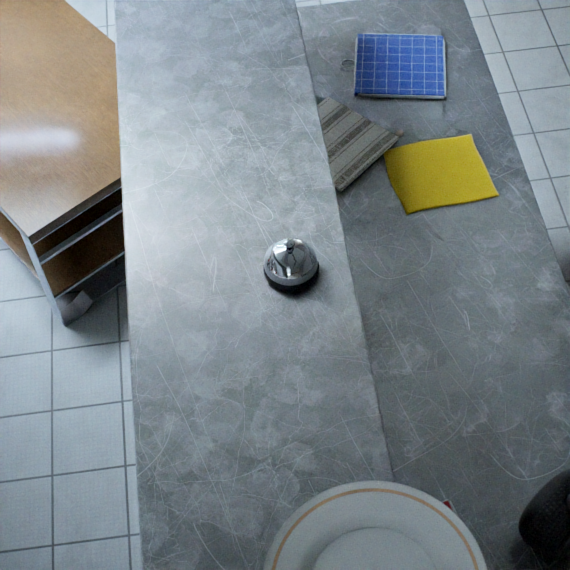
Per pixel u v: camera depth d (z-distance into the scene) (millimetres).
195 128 1747
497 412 1833
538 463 1772
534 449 1788
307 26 2448
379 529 1225
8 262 3214
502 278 2000
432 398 1856
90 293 3094
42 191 2791
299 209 1634
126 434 2847
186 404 1440
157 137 1739
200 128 1746
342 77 2342
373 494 1237
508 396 1850
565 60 3622
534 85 3556
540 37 3696
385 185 2150
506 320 1944
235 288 1551
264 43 1862
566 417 1820
